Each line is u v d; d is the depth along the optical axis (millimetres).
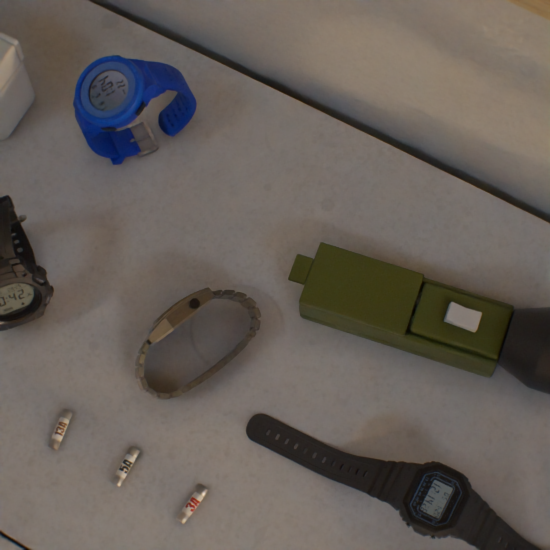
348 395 820
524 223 860
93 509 797
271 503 796
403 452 806
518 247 854
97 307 845
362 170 876
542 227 859
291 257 855
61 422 811
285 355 830
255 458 806
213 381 825
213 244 859
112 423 816
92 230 864
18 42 835
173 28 943
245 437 811
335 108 921
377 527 789
